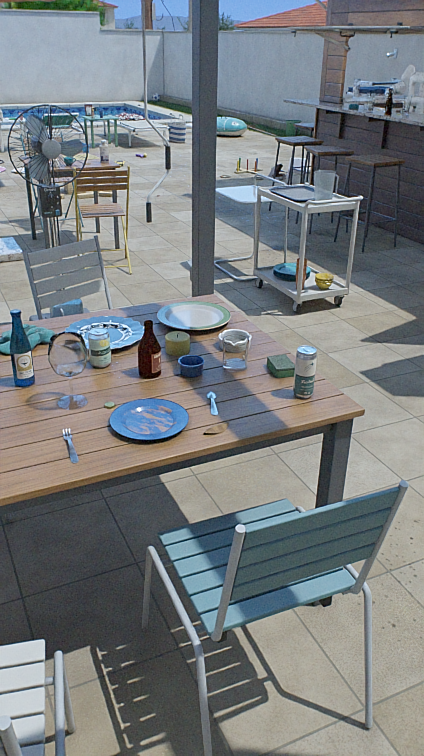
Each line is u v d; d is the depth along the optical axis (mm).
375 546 1499
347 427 1850
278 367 1972
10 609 2127
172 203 7313
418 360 3822
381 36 10362
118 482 1614
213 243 3596
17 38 16650
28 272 2799
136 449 1628
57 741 1287
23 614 2109
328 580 1651
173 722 1785
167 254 5604
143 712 1810
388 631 2070
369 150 6419
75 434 1685
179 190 7933
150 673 1921
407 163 5974
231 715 1806
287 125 12356
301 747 1727
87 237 6038
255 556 1315
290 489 2713
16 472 1536
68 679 1899
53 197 3725
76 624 2077
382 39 10354
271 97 13629
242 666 1947
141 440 1668
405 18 5674
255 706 1831
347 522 1372
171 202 7356
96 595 2185
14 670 1404
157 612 2125
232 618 1538
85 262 2999
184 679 1905
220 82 15554
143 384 1932
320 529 1348
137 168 9204
